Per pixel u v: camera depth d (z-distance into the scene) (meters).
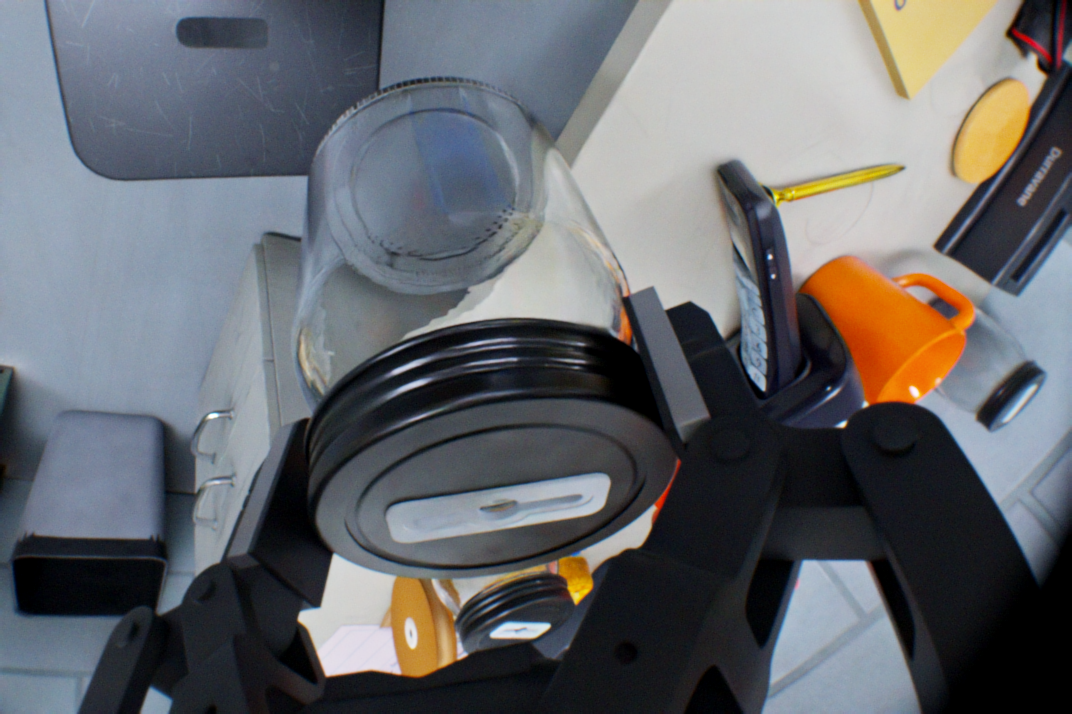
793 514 0.069
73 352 1.108
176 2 0.420
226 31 0.443
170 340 1.163
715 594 0.057
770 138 0.327
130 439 1.181
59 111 0.856
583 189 0.307
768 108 0.313
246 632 0.088
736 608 0.061
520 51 1.036
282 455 0.126
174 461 1.364
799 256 0.402
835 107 0.329
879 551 0.068
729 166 0.312
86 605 1.058
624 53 0.281
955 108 0.366
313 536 0.122
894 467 0.061
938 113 0.363
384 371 0.100
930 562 0.051
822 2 0.283
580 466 0.107
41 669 0.963
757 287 0.315
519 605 0.317
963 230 0.436
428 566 0.130
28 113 0.841
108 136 0.459
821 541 0.071
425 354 0.098
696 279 0.380
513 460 0.103
